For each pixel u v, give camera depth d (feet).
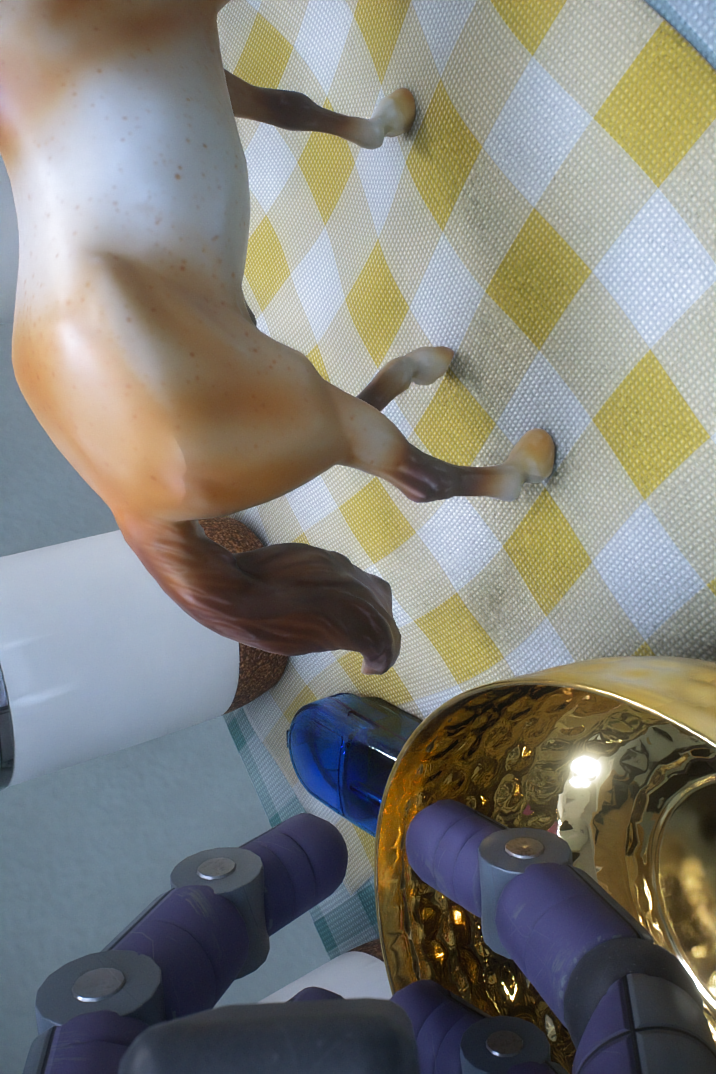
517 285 0.832
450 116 0.855
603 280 0.762
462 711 0.716
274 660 1.217
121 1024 0.498
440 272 0.903
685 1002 0.492
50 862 1.597
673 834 0.801
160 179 0.602
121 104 0.607
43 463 2.030
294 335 1.111
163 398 0.590
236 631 0.697
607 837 0.847
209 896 0.620
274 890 0.660
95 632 1.067
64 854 1.614
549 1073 0.646
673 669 0.610
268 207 1.110
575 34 0.741
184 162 0.611
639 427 0.759
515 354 0.848
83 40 0.610
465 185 0.860
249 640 0.706
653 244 0.721
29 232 0.620
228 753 1.841
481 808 0.839
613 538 0.798
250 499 0.640
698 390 0.713
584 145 0.754
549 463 0.819
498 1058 0.664
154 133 0.606
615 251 0.749
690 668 0.611
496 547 0.910
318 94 1.002
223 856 0.672
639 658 0.644
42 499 1.979
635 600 0.792
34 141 0.612
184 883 0.640
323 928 1.311
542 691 0.751
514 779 0.839
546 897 0.596
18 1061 1.422
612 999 0.491
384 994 0.998
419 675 1.040
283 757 1.310
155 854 1.678
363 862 1.192
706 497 0.723
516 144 0.807
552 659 0.877
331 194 1.013
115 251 0.595
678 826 0.795
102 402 0.594
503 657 0.929
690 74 0.672
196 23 0.666
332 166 1.004
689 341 0.712
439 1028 0.706
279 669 1.240
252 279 1.160
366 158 0.960
